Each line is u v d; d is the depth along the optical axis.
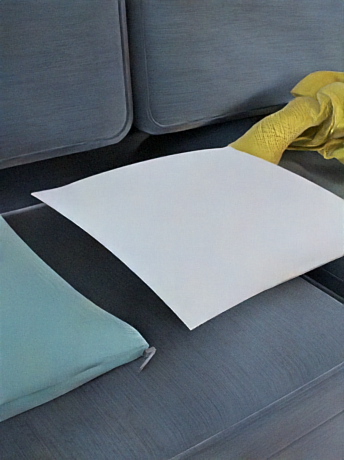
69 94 1.015
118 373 0.635
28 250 0.706
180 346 0.675
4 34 0.917
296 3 1.274
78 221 0.807
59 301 0.616
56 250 0.850
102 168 1.261
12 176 1.141
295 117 1.136
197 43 1.141
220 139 1.420
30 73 0.961
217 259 0.690
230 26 1.187
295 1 1.271
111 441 0.561
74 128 1.042
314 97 1.215
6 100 0.953
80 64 1.011
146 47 1.107
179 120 1.185
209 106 1.199
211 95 1.192
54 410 0.586
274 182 0.828
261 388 0.637
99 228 0.779
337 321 0.744
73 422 0.574
